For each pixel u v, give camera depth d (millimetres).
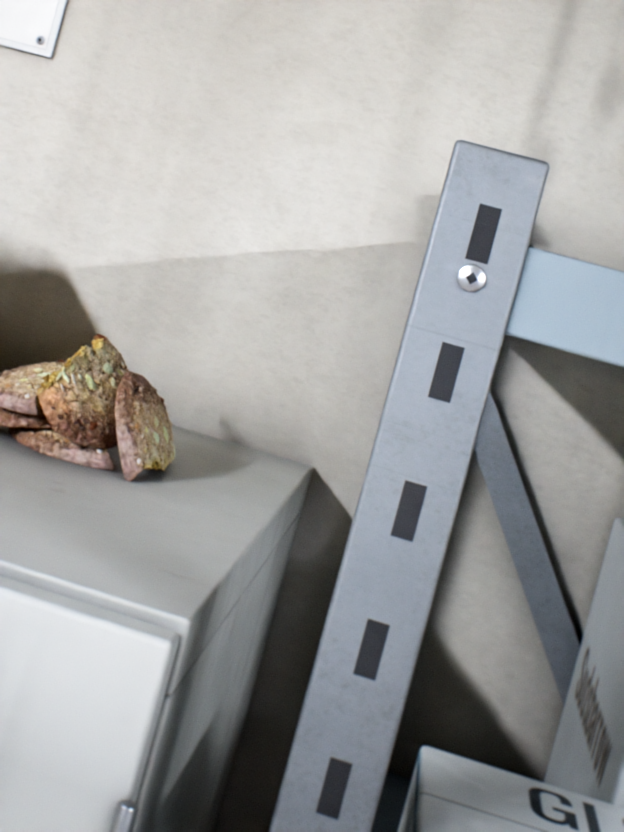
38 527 645
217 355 1001
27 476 735
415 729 972
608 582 875
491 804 594
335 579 984
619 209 967
